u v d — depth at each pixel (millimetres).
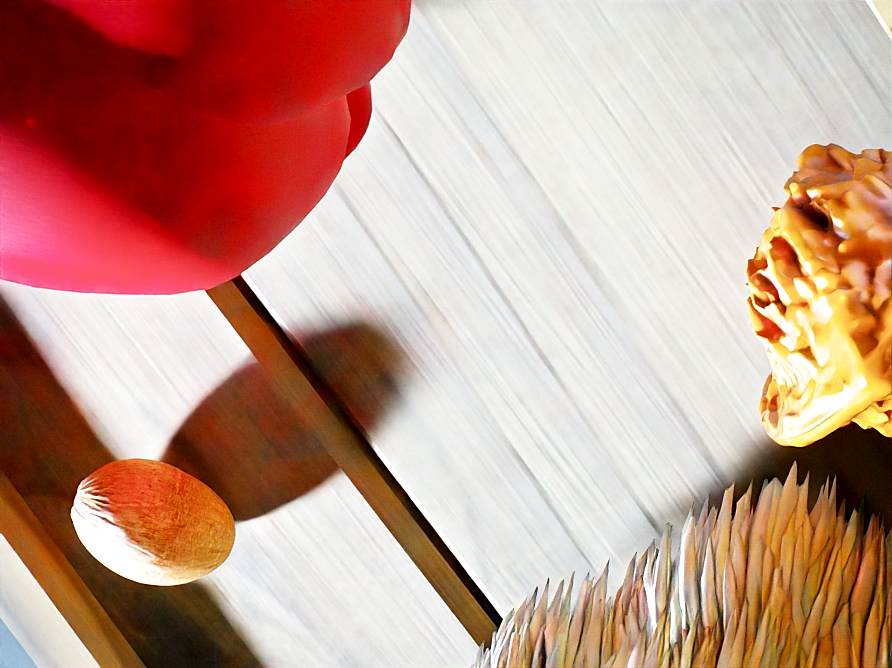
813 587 205
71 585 285
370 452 267
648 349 239
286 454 266
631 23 220
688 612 213
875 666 195
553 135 230
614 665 205
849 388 186
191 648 290
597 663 223
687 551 219
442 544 271
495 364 248
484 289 243
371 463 266
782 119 219
